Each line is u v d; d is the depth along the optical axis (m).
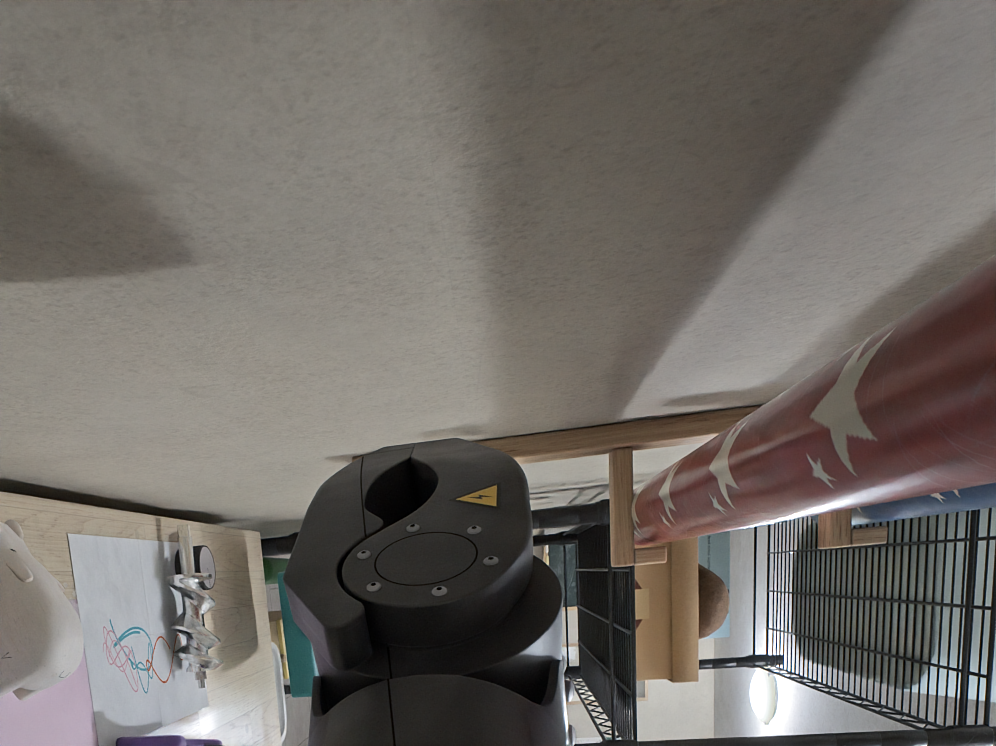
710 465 0.356
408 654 0.196
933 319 0.173
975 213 0.249
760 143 0.194
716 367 0.426
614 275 0.275
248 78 0.152
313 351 0.332
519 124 0.177
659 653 1.314
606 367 0.404
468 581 0.190
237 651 0.952
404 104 0.165
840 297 0.323
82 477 0.598
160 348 0.310
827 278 0.298
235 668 0.943
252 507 0.912
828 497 0.257
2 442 0.453
